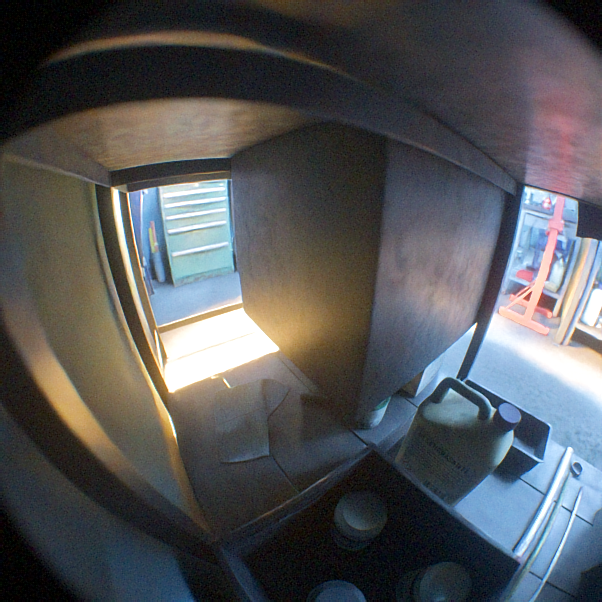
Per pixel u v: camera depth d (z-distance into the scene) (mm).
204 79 88
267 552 330
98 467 110
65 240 238
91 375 253
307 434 603
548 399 883
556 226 1145
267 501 434
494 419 321
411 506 332
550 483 390
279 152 371
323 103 137
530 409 850
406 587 232
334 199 305
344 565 314
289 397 716
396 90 159
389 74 131
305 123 292
